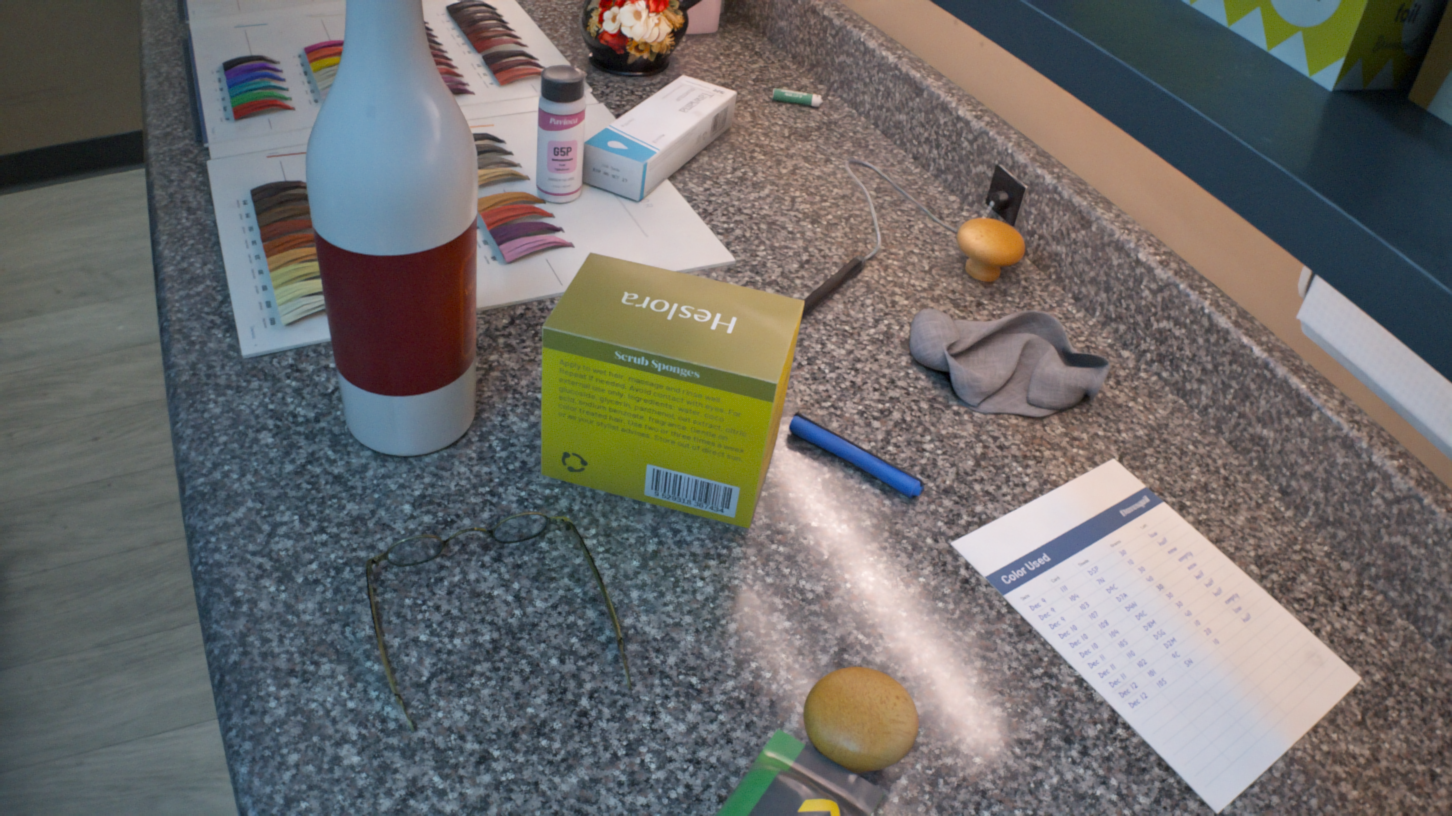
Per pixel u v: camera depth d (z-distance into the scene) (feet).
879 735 1.431
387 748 1.452
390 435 1.846
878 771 1.517
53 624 4.834
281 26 3.239
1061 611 1.782
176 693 4.670
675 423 1.747
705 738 1.531
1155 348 2.316
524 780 1.444
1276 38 1.190
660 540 1.815
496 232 2.420
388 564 1.705
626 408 1.752
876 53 3.015
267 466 1.833
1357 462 1.886
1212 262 2.215
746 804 1.286
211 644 1.543
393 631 1.607
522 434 1.972
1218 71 1.119
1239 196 0.994
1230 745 1.594
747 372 1.658
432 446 1.887
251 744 1.417
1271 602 1.840
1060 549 1.894
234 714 1.451
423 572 1.702
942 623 1.742
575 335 1.683
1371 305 0.884
